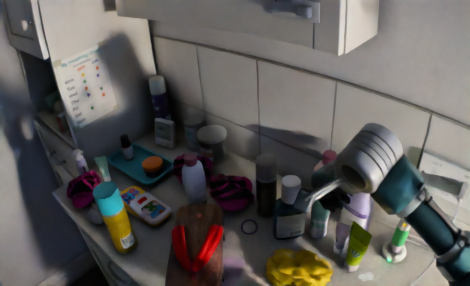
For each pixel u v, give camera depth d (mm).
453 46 476
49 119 1133
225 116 971
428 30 496
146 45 1013
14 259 1321
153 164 938
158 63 1067
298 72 730
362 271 661
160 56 1041
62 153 1090
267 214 795
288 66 742
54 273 1529
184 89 1040
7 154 1173
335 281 650
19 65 1093
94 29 857
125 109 1043
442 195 605
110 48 921
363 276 650
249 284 664
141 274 695
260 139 920
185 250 642
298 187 669
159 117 1089
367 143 413
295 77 743
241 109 913
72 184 867
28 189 1300
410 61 551
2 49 1010
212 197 819
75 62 851
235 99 909
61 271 1558
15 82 1105
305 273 637
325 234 745
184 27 915
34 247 1400
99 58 905
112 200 654
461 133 531
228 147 1032
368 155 407
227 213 828
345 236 671
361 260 684
